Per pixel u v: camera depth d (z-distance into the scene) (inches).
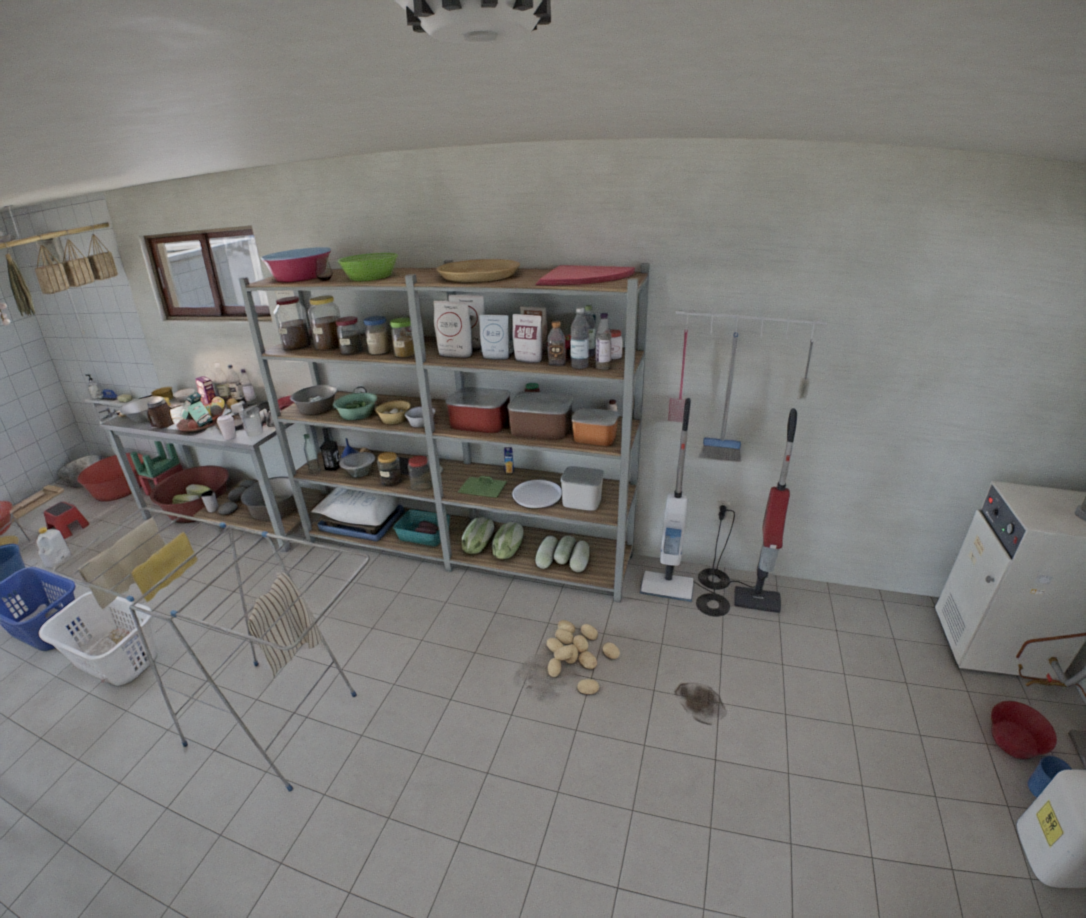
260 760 87.60
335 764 87.40
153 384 157.46
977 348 90.97
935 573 113.69
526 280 97.31
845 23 15.83
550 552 125.67
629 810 79.90
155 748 88.55
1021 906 61.34
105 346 156.44
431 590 125.41
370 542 135.32
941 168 80.10
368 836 76.88
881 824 74.50
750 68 24.96
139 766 85.24
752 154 88.05
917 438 101.84
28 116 21.12
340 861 73.47
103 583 79.26
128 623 109.29
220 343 141.73
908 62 20.67
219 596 124.11
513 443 108.75
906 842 71.66
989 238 82.43
